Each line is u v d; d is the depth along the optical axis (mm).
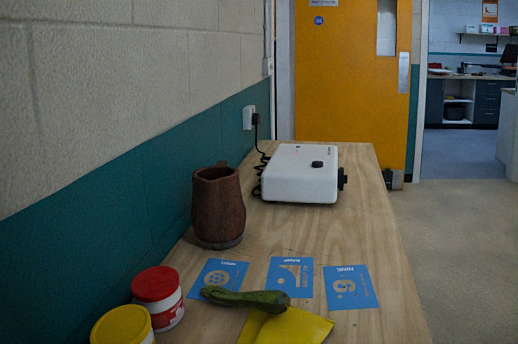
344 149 1423
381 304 544
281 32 2797
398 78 2721
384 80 2733
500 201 2576
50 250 373
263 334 462
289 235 773
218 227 679
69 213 409
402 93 2736
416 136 2955
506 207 2468
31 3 346
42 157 368
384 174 2808
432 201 2646
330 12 2688
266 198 915
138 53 585
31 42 349
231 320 504
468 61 5278
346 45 2717
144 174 606
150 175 628
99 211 471
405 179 3037
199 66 871
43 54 368
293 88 2860
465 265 1806
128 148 556
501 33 4984
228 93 1117
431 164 3488
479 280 1667
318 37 2727
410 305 538
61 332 384
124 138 545
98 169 474
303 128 2853
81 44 435
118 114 528
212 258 670
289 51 2815
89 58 453
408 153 3000
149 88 627
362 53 2716
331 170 935
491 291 1574
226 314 517
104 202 485
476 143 4184
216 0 977
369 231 789
